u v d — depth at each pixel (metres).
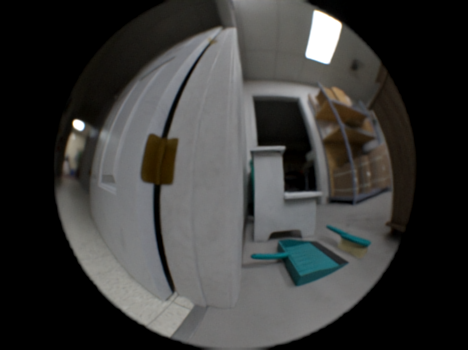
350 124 0.806
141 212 0.120
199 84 0.192
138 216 0.112
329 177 1.251
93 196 0.203
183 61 0.195
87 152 0.634
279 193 0.496
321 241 0.328
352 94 1.274
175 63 0.207
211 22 0.528
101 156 0.213
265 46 1.024
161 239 0.278
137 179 0.122
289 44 0.855
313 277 0.131
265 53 1.182
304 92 1.656
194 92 0.187
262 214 0.493
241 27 0.665
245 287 0.169
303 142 4.912
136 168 0.127
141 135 0.141
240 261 0.174
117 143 0.172
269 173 0.526
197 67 0.238
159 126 0.165
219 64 0.223
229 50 0.250
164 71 0.207
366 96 0.958
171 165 0.167
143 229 0.115
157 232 0.288
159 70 0.237
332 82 1.316
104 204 0.148
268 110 2.934
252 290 0.155
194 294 0.101
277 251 0.350
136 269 0.092
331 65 0.894
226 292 0.107
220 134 0.166
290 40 0.760
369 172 0.677
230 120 0.175
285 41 0.815
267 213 0.488
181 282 0.119
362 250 0.103
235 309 0.091
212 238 0.135
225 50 0.254
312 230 0.412
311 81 1.567
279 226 0.461
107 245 0.126
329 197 1.201
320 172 1.321
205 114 0.180
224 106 0.178
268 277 0.201
